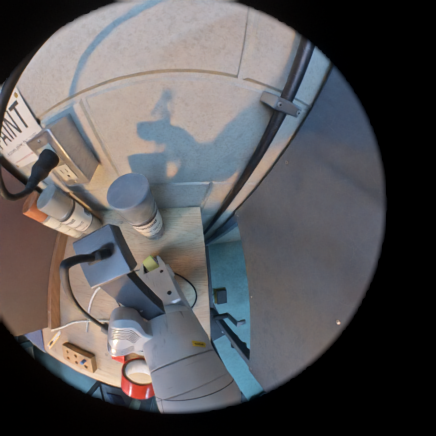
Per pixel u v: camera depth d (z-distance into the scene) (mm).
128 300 78
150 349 57
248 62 61
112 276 69
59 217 182
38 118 83
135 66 70
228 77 83
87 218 260
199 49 57
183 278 255
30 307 100
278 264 169
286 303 119
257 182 264
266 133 118
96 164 181
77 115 104
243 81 83
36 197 157
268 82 73
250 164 171
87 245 72
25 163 132
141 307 83
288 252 149
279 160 169
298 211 135
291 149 134
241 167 215
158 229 254
